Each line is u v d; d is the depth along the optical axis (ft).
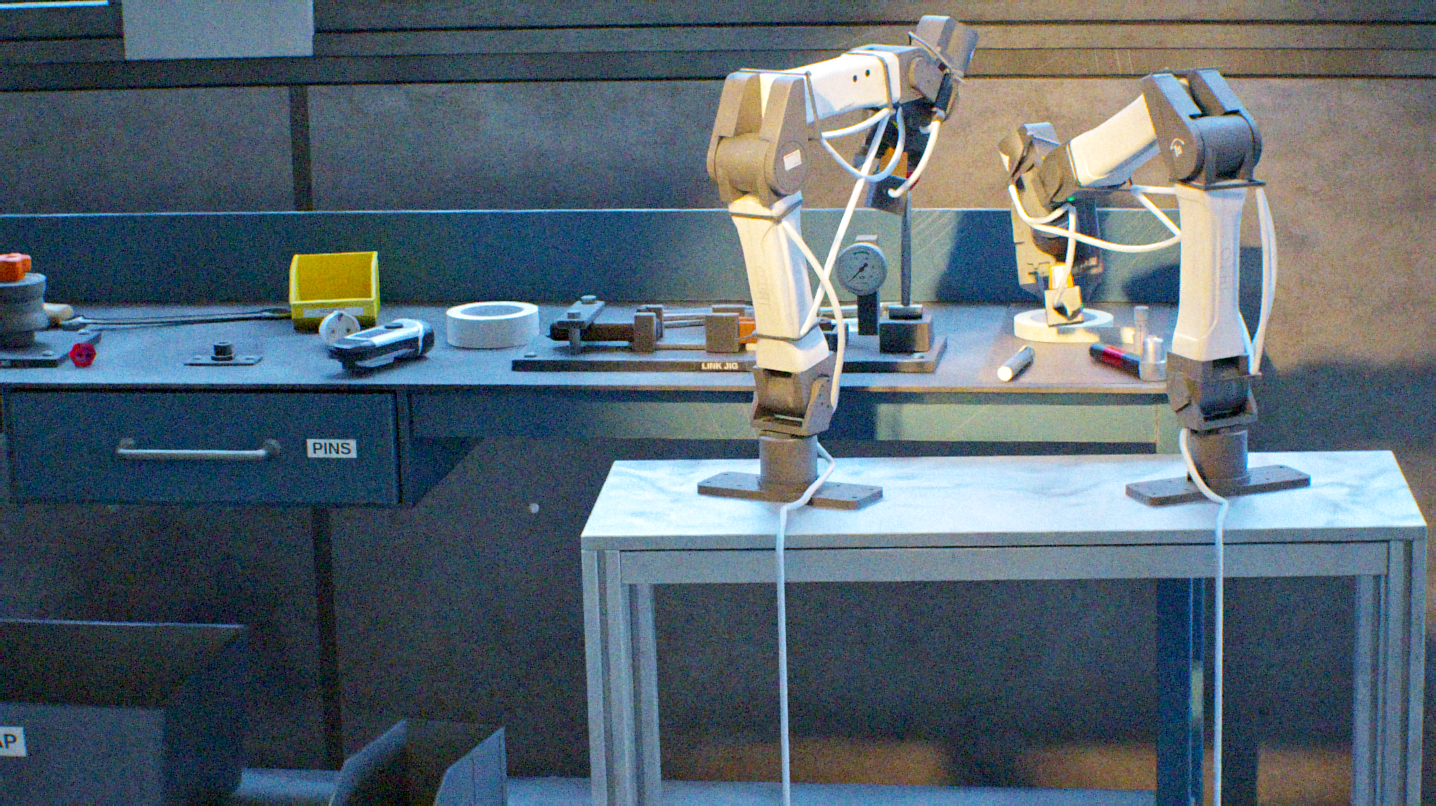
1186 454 12.459
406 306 15.245
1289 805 15.765
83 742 14.456
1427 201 15.067
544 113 15.600
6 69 15.944
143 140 15.921
